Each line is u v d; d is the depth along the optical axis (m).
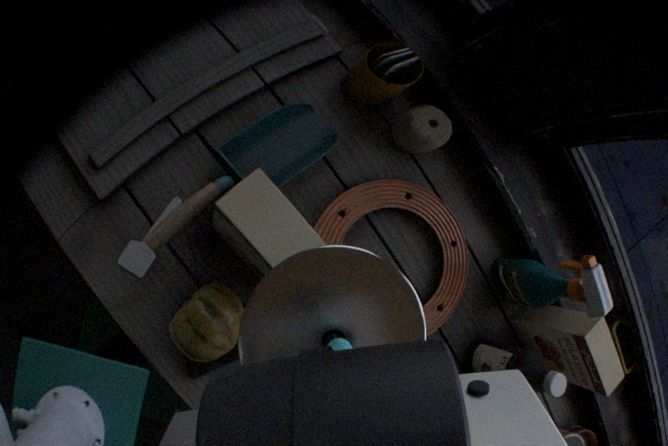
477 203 0.621
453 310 0.653
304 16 0.357
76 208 0.371
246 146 0.437
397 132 0.495
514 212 0.594
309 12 0.367
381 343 0.229
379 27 0.394
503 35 0.340
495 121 0.511
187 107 0.370
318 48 0.397
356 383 0.084
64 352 0.425
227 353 0.545
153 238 0.373
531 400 0.112
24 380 0.404
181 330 0.436
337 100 0.467
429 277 0.638
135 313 0.474
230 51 0.349
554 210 0.615
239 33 0.336
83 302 1.044
